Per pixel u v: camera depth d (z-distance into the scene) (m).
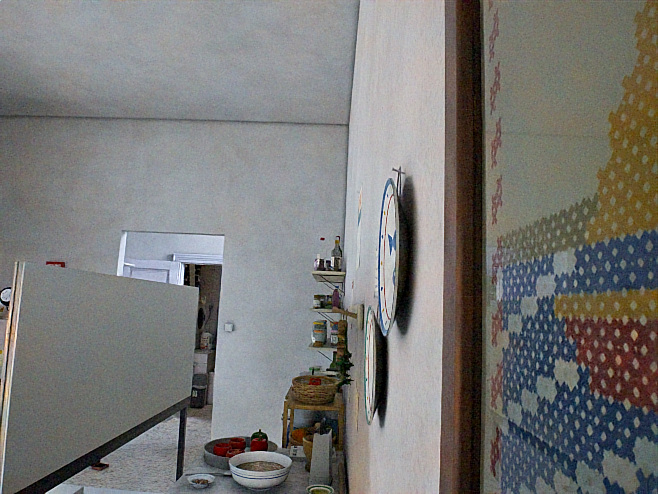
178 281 5.886
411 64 0.588
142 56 3.505
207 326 7.580
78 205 4.619
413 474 0.456
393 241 0.632
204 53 3.437
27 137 4.721
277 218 4.583
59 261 4.544
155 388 2.442
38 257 4.551
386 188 0.620
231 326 4.417
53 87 4.070
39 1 2.848
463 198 0.253
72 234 4.579
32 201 4.629
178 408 2.849
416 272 0.494
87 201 4.623
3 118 4.753
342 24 3.013
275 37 3.195
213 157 4.672
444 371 0.264
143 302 2.263
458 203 0.254
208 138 4.699
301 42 3.245
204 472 1.834
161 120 4.730
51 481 1.558
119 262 4.565
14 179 4.662
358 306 1.294
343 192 4.612
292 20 2.992
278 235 4.560
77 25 3.109
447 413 0.253
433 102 0.439
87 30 3.168
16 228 4.593
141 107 4.458
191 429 5.331
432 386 0.392
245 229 4.571
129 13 2.965
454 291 0.251
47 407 1.522
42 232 4.585
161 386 2.525
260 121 4.702
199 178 4.644
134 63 3.614
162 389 2.540
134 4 2.870
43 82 3.976
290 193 4.615
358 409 1.343
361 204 1.658
